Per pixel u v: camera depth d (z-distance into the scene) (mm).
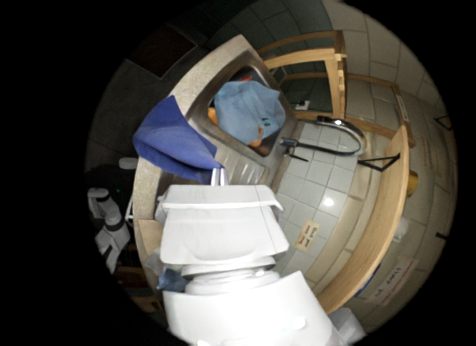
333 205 406
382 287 137
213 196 75
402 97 248
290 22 222
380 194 288
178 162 197
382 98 346
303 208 466
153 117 118
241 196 84
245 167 393
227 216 67
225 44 141
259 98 413
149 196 149
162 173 169
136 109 311
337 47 131
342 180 412
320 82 608
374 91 378
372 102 388
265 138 512
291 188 519
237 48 172
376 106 372
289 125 530
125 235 154
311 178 484
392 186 210
